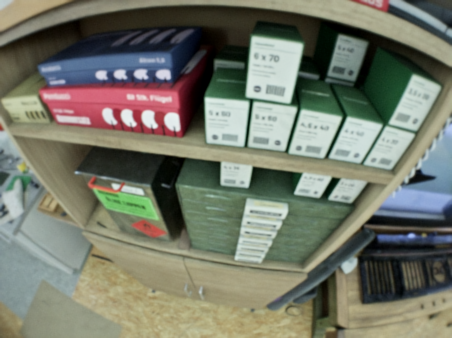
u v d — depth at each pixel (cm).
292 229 53.0
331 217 46.9
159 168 52.9
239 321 148.2
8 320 109.2
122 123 34.7
